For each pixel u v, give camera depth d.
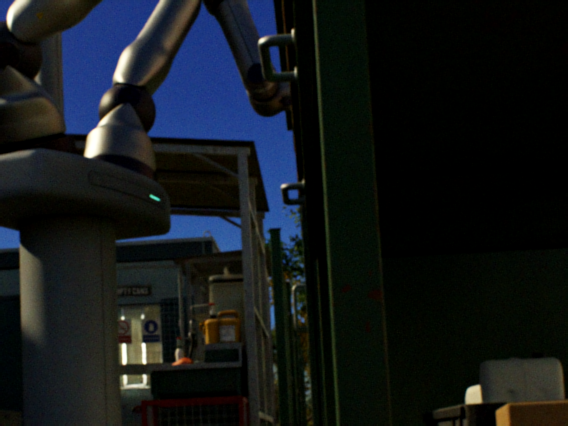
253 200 9.292
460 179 1.840
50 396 2.121
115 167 2.140
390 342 2.919
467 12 1.112
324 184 0.961
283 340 7.260
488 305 2.909
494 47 1.217
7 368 14.241
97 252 2.173
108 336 2.167
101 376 2.142
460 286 2.921
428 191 1.920
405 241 2.401
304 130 1.493
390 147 1.617
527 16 1.130
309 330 2.943
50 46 2.277
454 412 1.512
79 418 2.113
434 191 1.922
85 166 2.067
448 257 2.933
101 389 2.139
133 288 11.279
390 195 1.938
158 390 8.191
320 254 2.521
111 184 2.118
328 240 0.954
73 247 2.153
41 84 2.269
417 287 2.930
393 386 2.904
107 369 2.155
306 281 2.960
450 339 2.907
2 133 2.038
